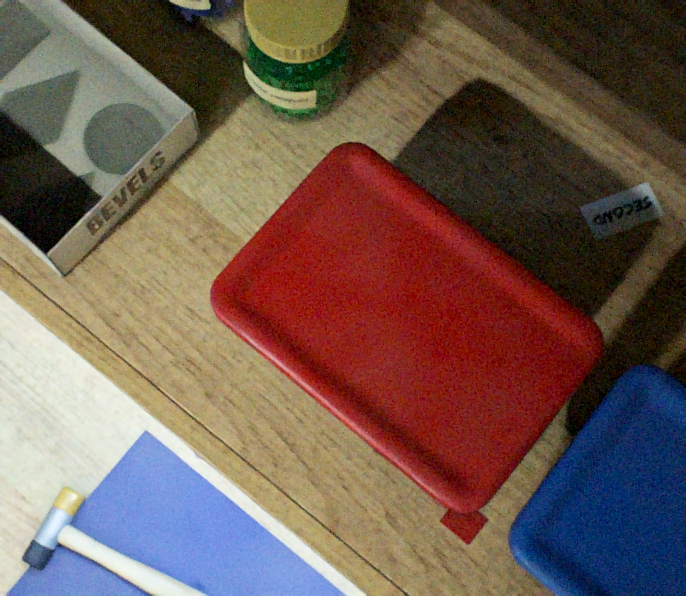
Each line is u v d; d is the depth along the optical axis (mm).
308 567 1074
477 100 701
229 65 705
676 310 663
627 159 691
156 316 657
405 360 574
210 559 1075
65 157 683
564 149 692
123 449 1107
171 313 658
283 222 592
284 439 637
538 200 682
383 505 627
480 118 697
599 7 337
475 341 577
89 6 716
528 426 562
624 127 338
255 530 1083
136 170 640
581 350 574
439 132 694
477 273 588
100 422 1115
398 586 616
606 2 337
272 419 641
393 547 621
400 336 578
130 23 713
